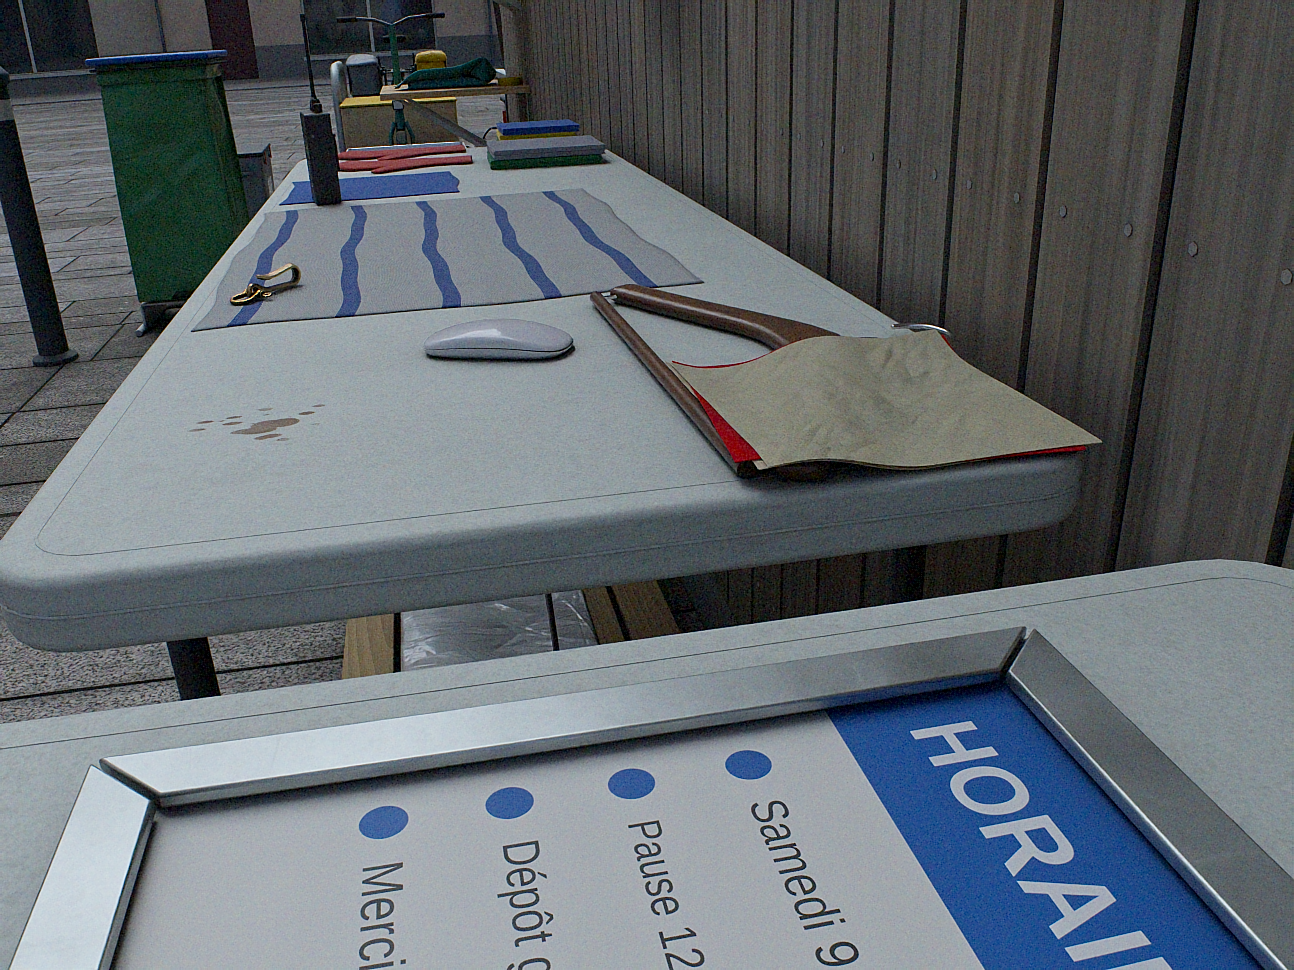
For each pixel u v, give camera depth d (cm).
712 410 62.9
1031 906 28.5
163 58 348.0
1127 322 61.8
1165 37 55.5
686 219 130.9
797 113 111.4
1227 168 52.3
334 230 132.5
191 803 33.1
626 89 198.0
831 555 57.8
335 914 29.1
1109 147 61.4
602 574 55.2
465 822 32.4
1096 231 63.6
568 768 34.7
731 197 138.8
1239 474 54.1
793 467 55.9
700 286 98.2
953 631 42.6
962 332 81.8
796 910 28.8
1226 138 52.1
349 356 81.2
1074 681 36.6
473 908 29.2
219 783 33.1
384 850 31.4
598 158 184.8
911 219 88.1
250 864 31.0
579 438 63.6
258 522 54.2
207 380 76.9
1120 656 40.4
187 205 371.4
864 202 97.1
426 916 29.0
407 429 66.0
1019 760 34.2
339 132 583.4
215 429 67.3
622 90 201.5
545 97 318.6
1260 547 53.2
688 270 103.8
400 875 30.5
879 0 88.9
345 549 52.0
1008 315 74.8
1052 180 67.5
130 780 33.5
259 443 64.7
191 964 27.6
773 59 116.7
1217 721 36.5
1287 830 31.5
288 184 176.2
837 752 34.9
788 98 113.5
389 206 148.3
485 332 78.7
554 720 35.7
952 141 79.9
